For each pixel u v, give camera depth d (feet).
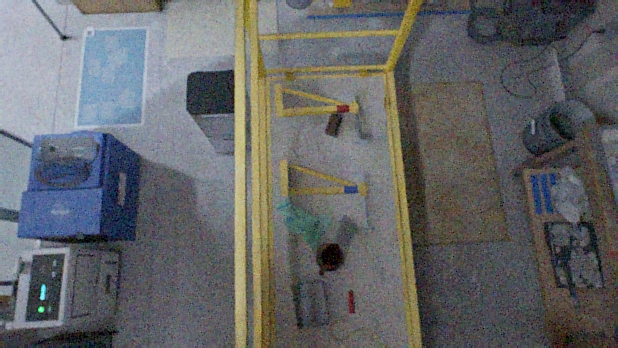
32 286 6.692
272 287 6.301
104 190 7.525
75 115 9.631
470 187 9.281
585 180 6.761
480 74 9.981
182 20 10.272
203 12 10.325
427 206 9.162
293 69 7.121
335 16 10.342
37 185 7.482
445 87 9.881
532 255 8.924
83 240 8.258
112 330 8.481
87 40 10.107
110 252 8.286
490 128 9.639
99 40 10.110
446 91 9.854
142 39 10.126
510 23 10.336
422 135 9.578
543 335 8.523
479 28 10.294
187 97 7.128
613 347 7.892
